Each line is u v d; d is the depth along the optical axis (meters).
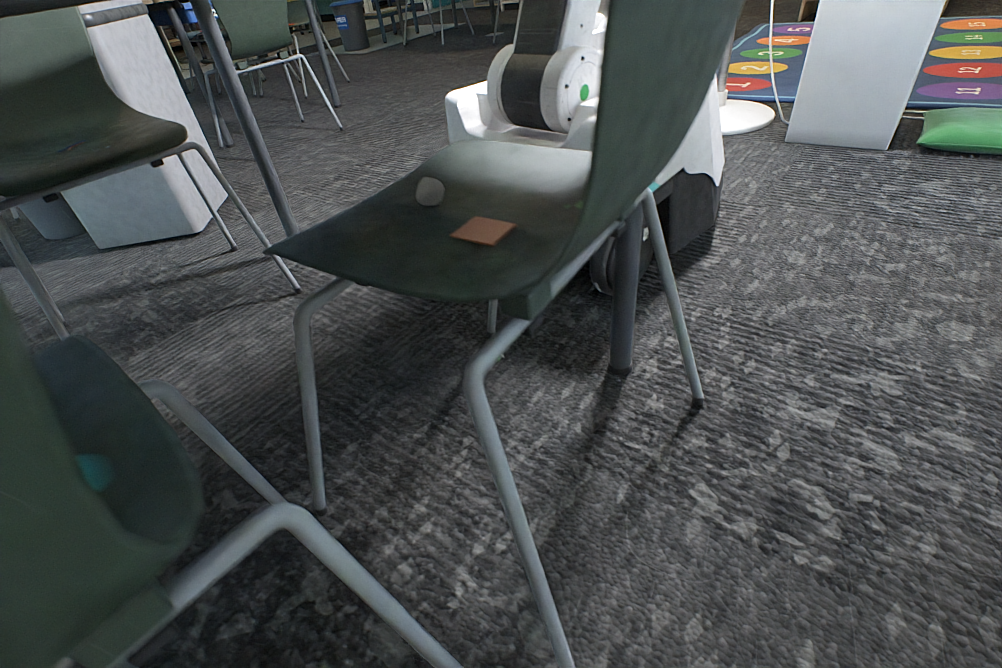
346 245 0.494
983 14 2.686
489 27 4.766
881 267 1.057
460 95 1.125
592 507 0.707
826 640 0.547
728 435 0.773
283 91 3.520
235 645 0.621
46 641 0.168
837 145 1.571
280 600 0.659
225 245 1.575
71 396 0.358
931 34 1.379
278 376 1.027
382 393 0.947
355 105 2.887
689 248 1.213
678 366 0.904
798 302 1.002
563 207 0.508
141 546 0.187
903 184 1.327
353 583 0.355
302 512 0.322
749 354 0.905
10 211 2.137
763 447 0.748
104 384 0.362
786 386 0.835
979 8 2.807
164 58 1.608
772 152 1.602
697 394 0.814
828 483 0.690
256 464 0.849
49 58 1.090
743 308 1.009
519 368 0.954
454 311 1.130
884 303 0.967
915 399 0.782
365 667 0.584
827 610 0.569
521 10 0.966
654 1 0.242
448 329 1.080
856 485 0.683
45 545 0.147
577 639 0.578
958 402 0.767
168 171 1.527
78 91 1.129
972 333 0.876
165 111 1.559
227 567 0.291
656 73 0.286
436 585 0.648
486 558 0.668
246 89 3.777
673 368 0.901
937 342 0.870
